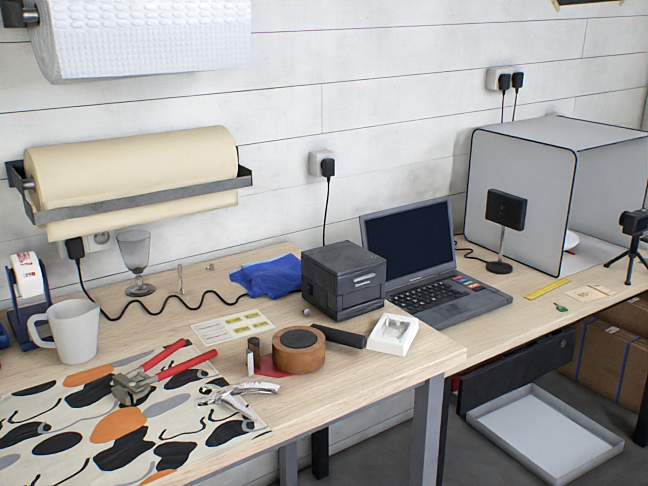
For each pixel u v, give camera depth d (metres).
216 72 1.612
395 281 1.808
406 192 2.122
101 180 1.354
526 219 1.976
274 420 1.108
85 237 1.511
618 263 2.035
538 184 1.909
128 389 1.170
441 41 1.999
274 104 1.734
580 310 1.740
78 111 1.454
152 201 1.412
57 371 1.253
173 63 1.268
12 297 1.371
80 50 1.166
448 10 1.975
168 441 1.057
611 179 2.139
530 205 1.951
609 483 2.201
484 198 2.105
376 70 1.892
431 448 1.423
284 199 1.852
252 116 1.708
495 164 2.034
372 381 1.218
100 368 1.261
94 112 1.475
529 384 2.671
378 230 1.758
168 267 1.709
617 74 2.579
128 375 1.213
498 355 1.658
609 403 2.624
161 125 1.574
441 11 1.961
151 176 1.414
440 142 2.137
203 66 1.305
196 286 1.610
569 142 1.875
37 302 1.530
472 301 1.742
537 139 1.914
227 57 1.328
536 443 2.384
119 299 1.543
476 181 2.119
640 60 2.638
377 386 1.206
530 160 1.915
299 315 1.465
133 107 1.522
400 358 1.293
